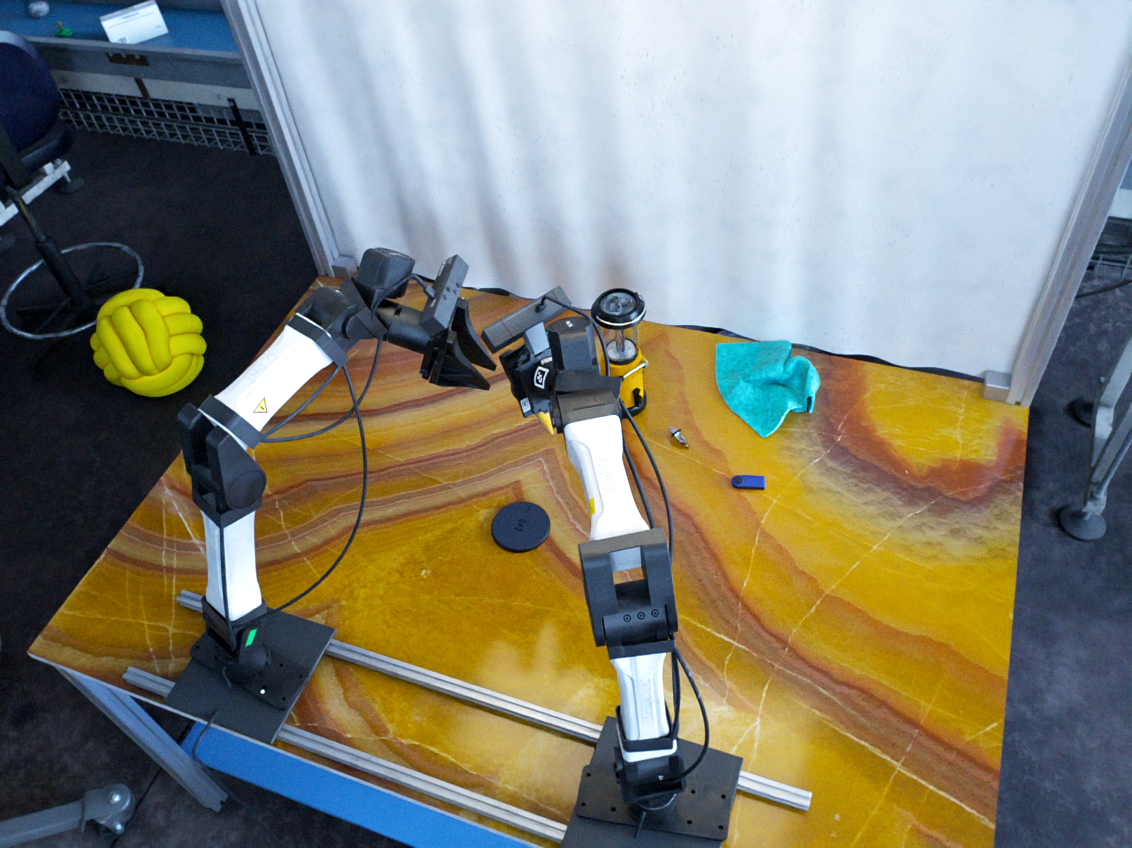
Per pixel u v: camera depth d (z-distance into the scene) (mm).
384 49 1643
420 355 1898
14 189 2681
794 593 1461
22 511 2742
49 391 3073
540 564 1543
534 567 1541
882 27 1316
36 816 2027
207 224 3604
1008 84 1311
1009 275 1528
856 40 1339
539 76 1570
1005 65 1294
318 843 2029
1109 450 2203
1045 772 1970
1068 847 1869
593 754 1299
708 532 1551
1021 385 1623
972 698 1322
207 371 3057
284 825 2062
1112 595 2218
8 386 3110
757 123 1487
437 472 1693
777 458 1636
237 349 3112
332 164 1899
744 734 1323
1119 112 1231
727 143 1542
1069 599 2223
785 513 1560
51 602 2518
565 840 1228
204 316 3242
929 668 1358
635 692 1059
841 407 1697
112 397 3022
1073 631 2169
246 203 3670
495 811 1267
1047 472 2467
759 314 1777
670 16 1420
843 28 1334
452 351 1280
